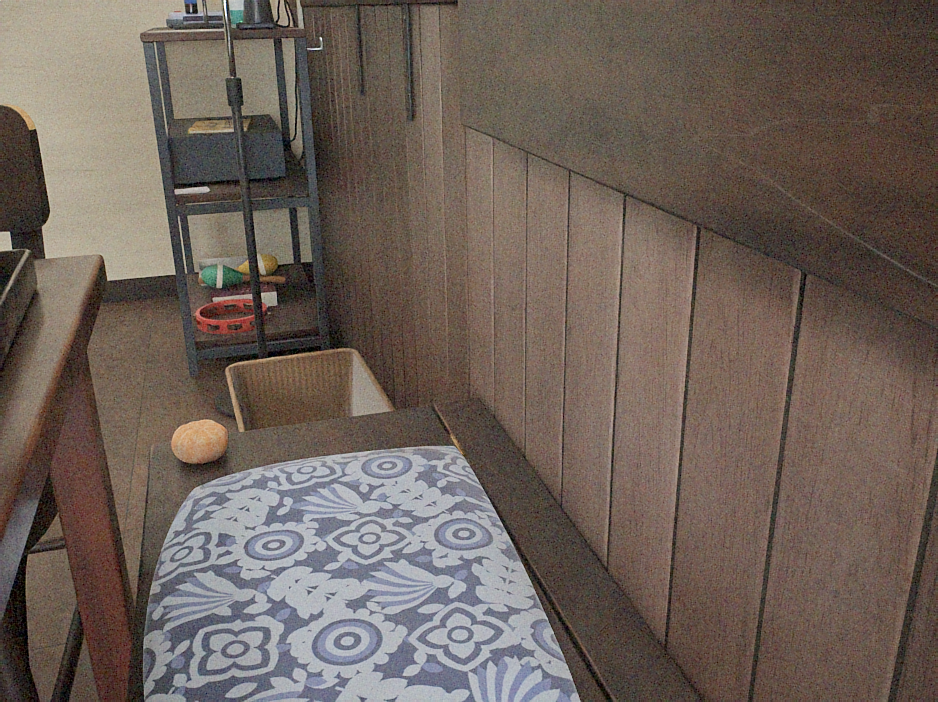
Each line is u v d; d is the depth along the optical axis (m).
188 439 0.943
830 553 0.471
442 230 1.214
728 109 0.478
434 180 1.225
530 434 0.944
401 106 1.373
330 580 0.710
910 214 0.361
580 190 0.738
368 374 1.773
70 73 2.640
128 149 2.757
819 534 0.479
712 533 0.591
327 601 0.685
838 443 0.454
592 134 0.651
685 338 0.597
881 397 0.420
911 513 0.410
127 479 1.802
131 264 2.879
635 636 0.692
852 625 0.460
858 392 0.435
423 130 1.257
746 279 0.518
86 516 0.780
